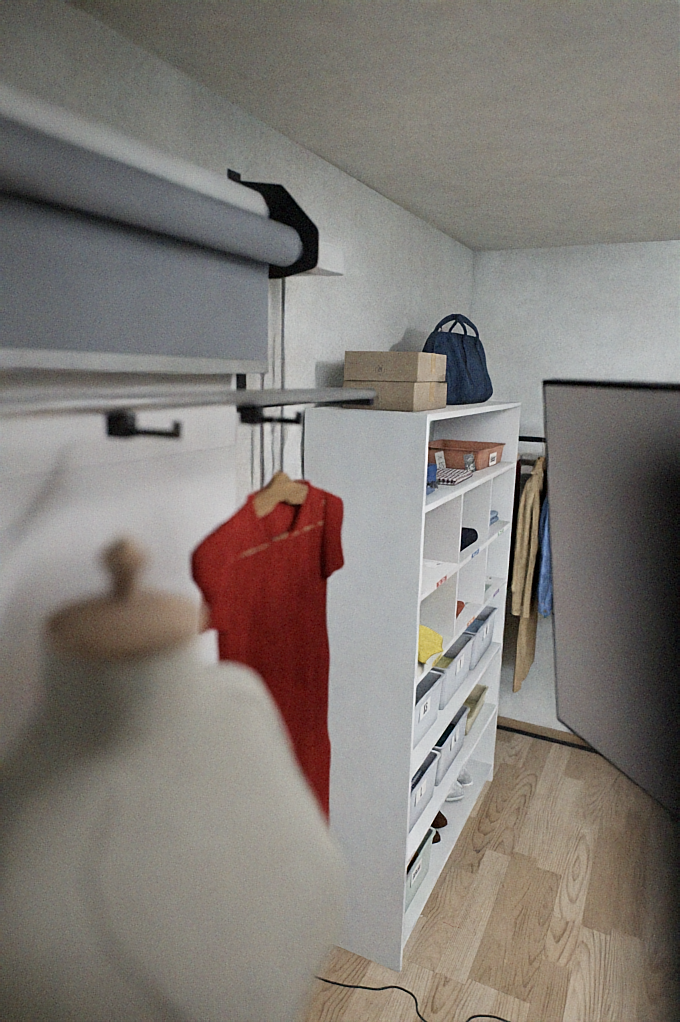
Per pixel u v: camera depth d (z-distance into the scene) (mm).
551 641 3456
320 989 2082
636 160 1868
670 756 88
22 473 1110
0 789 424
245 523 1042
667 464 84
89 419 1223
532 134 1686
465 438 2950
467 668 2652
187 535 1513
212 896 445
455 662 2424
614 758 1240
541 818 2912
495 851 2703
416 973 2145
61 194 935
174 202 1106
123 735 450
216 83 1429
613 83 1383
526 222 2655
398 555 1906
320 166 1915
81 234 1051
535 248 3179
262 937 459
